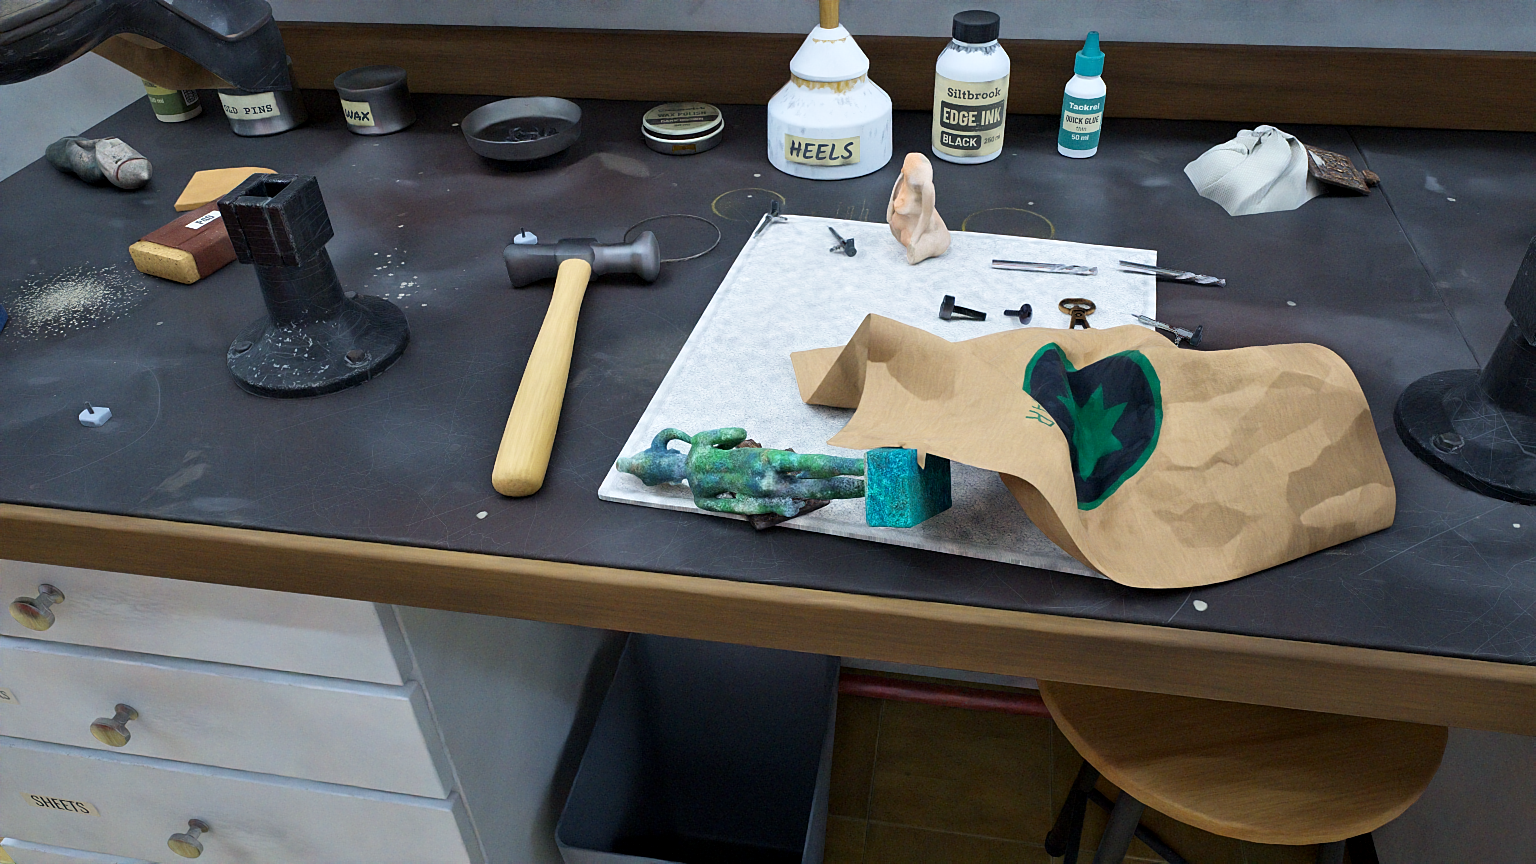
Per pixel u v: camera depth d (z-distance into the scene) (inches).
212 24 24.71
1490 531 23.68
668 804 55.13
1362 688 21.50
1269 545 22.91
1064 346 27.52
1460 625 21.64
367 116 42.48
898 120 42.52
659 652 49.37
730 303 31.86
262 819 37.28
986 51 36.97
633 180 39.06
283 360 29.40
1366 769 31.80
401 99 42.90
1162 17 40.09
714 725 51.60
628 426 27.66
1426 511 24.24
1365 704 21.75
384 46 45.38
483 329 31.53
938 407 23.75
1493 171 37.32
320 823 36.73
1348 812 30.76
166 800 37.67
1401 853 48.11
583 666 46.29
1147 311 30.76
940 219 33.33
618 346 30.58
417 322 31.95
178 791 37.11
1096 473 25.07
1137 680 22.48
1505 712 21.21
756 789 53.82
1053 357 26.55
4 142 52.79
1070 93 38.04
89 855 41.81
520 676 39.37
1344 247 33.57
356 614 29.26
